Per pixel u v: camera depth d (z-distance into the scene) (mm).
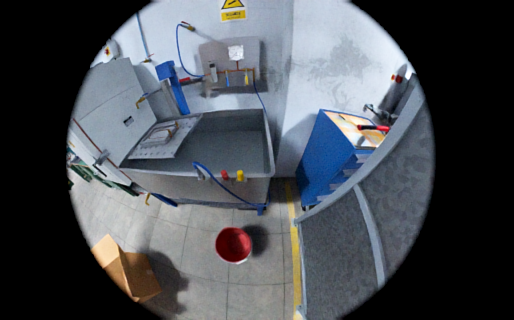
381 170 206
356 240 249
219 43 492
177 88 672
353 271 195
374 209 212
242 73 665
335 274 276
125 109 515
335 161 508
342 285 204
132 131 621
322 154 643
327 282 297
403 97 432
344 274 228
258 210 871
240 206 976
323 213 528
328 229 449
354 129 478
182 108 811
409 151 112
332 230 414
